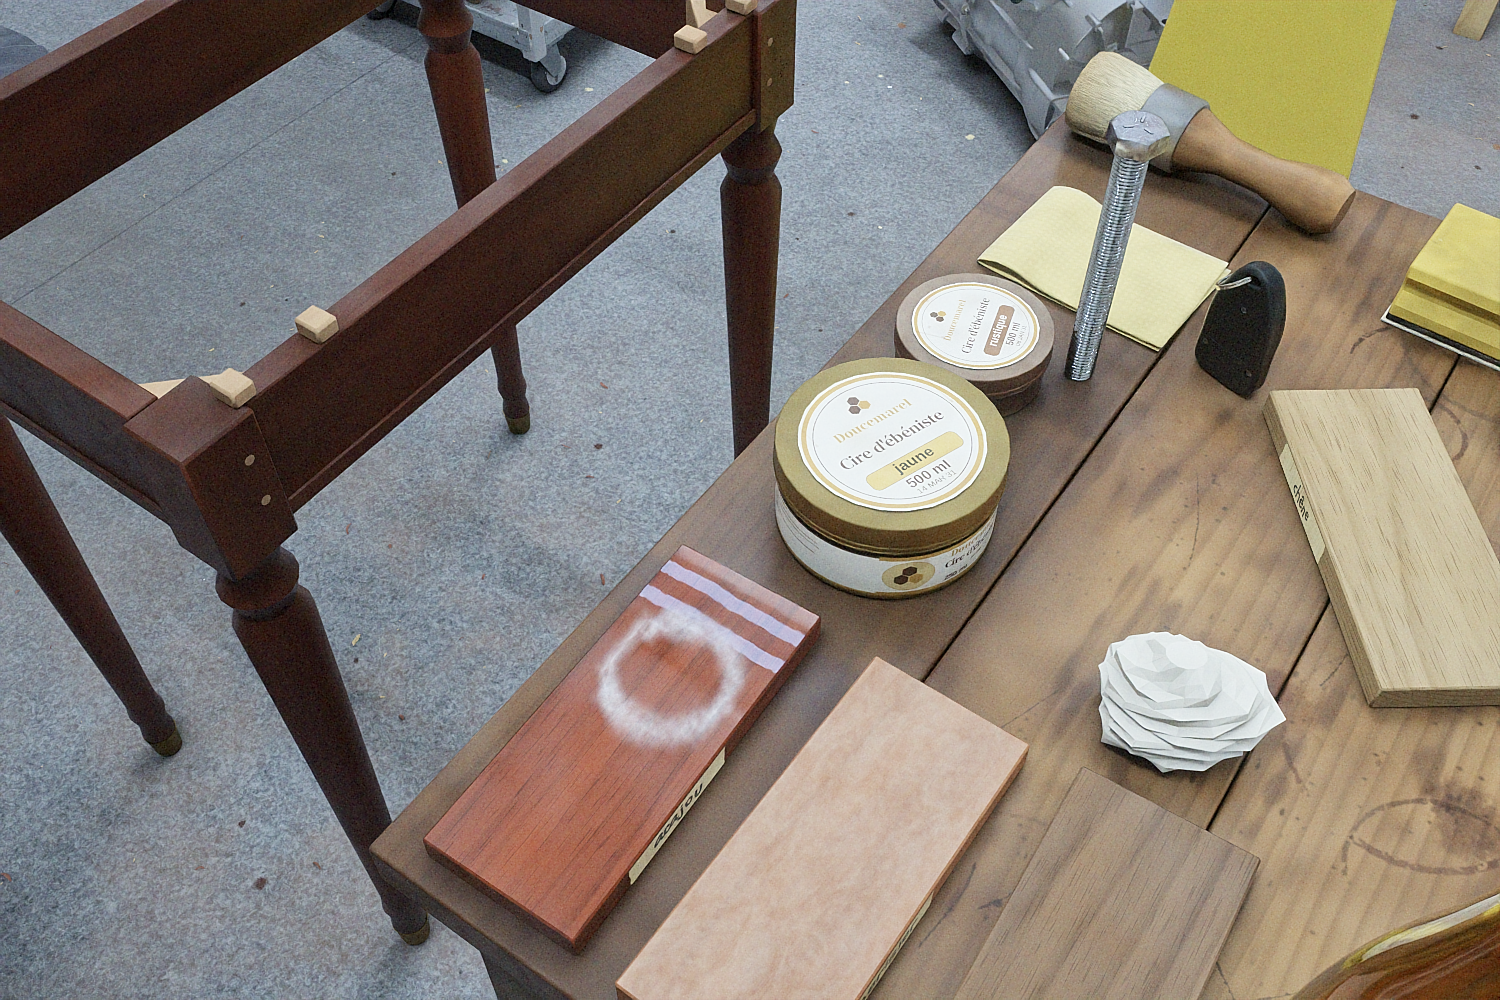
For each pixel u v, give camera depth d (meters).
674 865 0.515
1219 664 0.516
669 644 0.561
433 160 2.079
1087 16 1.913
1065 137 0.804
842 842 0.505
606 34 1.183
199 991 1.273
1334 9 1.136
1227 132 0.752
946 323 0.659
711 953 0.479
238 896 1.332
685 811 0.525
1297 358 0.686
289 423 0.816
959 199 2.014
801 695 0.562
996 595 0.594
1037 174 0.781
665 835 0.517
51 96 1.002
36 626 1.536
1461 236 0.692
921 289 0.674
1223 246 0.741
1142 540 0.613
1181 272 0.721
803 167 2.065
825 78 2.213
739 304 1.277
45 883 1.342
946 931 0.498
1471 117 2.139
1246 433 0.654
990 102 2.170
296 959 1.292
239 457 0.785
